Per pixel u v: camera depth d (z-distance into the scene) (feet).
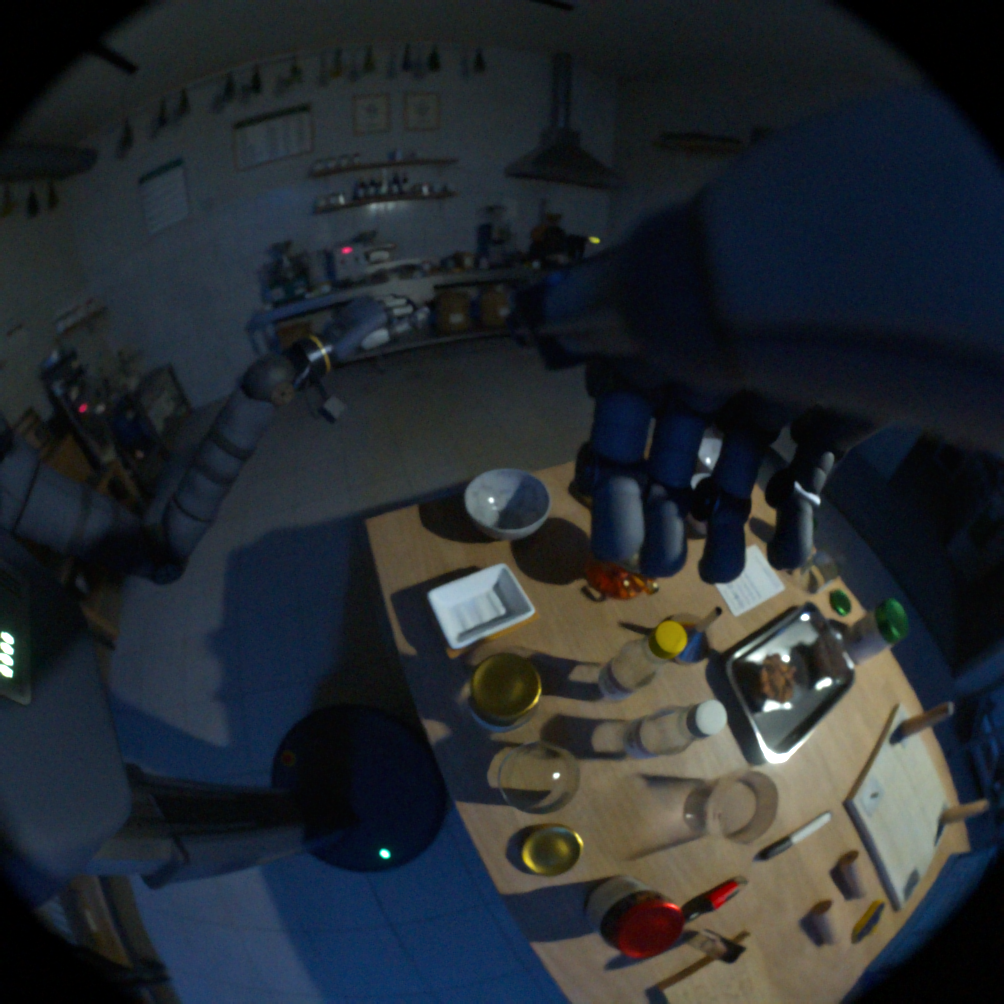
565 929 0.578
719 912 0.499
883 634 0.981
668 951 0.416
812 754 0.903
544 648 1.411
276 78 2.721
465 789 1.006
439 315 9.151
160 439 6.433
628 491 0.257
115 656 3.268
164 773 2.334
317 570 4.834
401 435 7.108
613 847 0.817
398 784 2.353
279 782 2.186
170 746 2.638
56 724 0.193
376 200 6.361
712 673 1.281
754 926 0.378
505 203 8.094
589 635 1.448
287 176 5.254
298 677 3.707
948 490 6.875
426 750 2.598
